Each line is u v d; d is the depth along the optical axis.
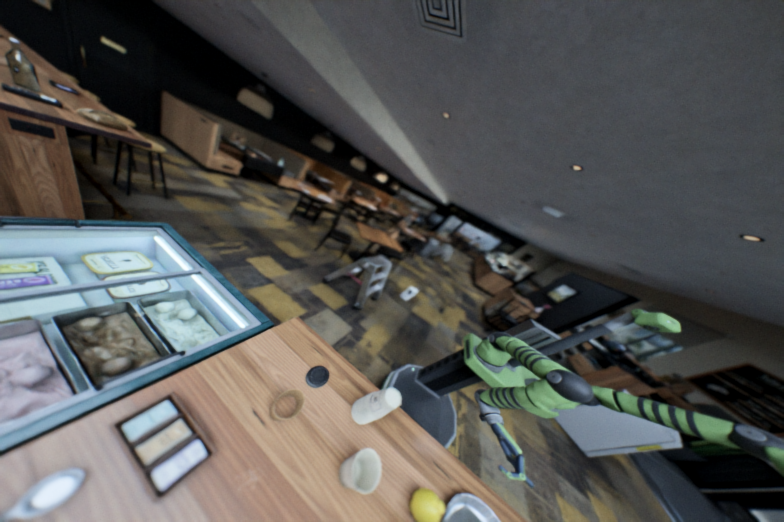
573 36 0.952
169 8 2.878
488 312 4.222
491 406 0.744
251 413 0.487
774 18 0.630
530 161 2.321
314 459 0.469
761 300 2.605
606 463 2.037
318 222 4.267
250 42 2.420
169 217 2.096
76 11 2.653
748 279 2.266
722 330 3.544
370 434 0.571
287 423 0.503
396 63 1.885
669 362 3.691
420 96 2.231
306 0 1.684
